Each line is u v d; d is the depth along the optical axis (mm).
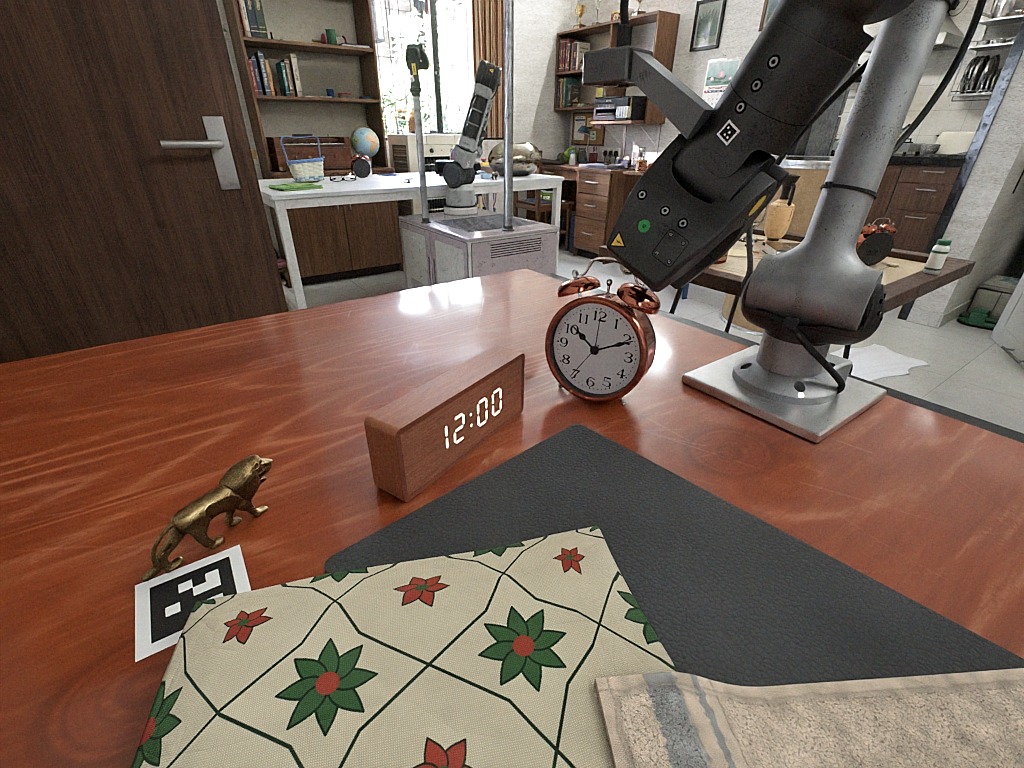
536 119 4496
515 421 487
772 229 1781
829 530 355
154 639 278
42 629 283
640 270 398
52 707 245
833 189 453
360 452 440
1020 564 328
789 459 432
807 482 404
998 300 2922
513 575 290
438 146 3622
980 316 2816
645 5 3755
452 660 245
